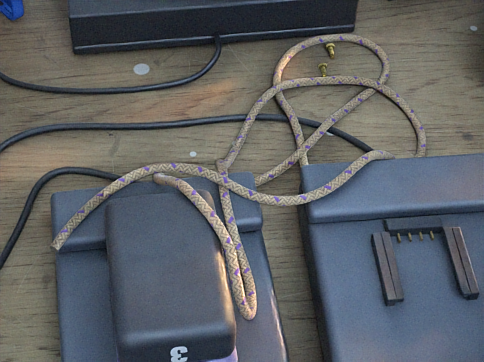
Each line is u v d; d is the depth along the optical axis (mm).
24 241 792
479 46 940
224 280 637
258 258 729
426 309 704
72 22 885
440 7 974
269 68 918
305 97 895
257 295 709
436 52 934
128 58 923
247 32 924
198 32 914
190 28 909
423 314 701
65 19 955
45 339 737
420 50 936
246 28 918
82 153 850
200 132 867
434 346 685
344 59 927
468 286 706
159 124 865
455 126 876
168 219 664
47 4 968
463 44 942
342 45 938
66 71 911
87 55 925
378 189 753
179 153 852
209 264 641
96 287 711
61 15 958
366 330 692
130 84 902
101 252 730
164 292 628
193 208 670
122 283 632
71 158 846
